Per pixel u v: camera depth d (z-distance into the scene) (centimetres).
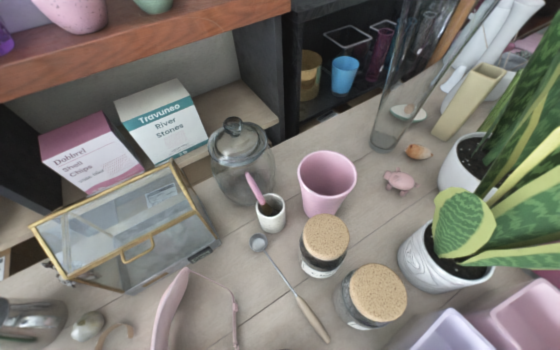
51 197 52.5
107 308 46.2
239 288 47.1
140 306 46.1
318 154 47.9
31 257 68.5
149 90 53.6
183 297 46.6
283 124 71.3
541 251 24.0
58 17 31.6
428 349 38.9
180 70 69.0
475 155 48.7
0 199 56.8
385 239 51.3
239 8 41.0
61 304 45.9
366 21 94.0
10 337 37.1
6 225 52.6
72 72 34.9
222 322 43.8
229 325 43.5
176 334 43.1
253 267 49.3
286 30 56.9
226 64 75.3
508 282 45.2
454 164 48.4
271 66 57.5
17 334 37.8
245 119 69.2
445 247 34.8
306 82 76.9
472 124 70.0
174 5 39.8
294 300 45.3
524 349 38.2
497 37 54.8
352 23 90.9
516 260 27.5
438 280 38.7
